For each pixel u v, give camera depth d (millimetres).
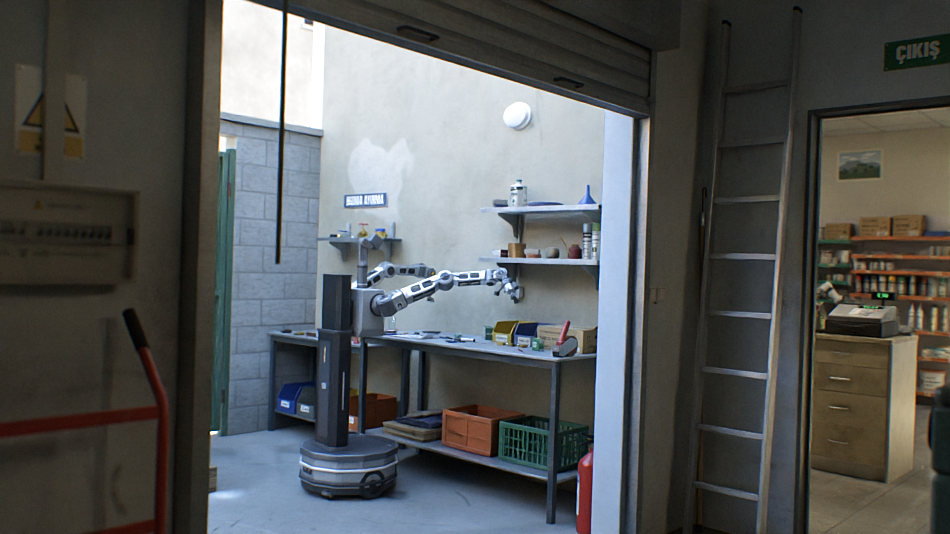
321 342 4498
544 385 4814
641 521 3615
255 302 5961
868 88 3607
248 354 5928
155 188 1985
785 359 3838
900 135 8858
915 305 8695
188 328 2010
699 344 3911
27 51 1762
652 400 3831
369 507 4237
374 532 3848
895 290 8625
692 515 3888
